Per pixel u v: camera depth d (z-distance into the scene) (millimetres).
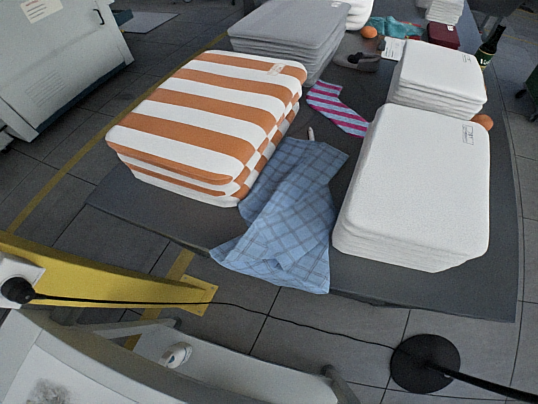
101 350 384
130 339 978
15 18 1173
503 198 585
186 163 422
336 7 835
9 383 262
